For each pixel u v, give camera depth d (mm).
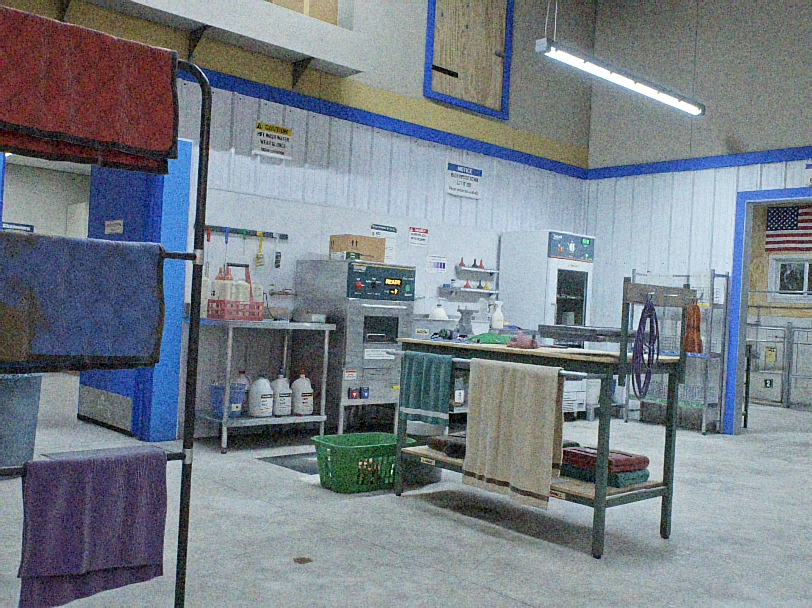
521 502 3673
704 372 8025
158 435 5772
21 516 3716
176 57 2108
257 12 5852
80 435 5852
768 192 7603
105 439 5749
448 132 7630
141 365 2131
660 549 3748
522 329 7561
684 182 8272
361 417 6965
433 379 4150
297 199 6505
